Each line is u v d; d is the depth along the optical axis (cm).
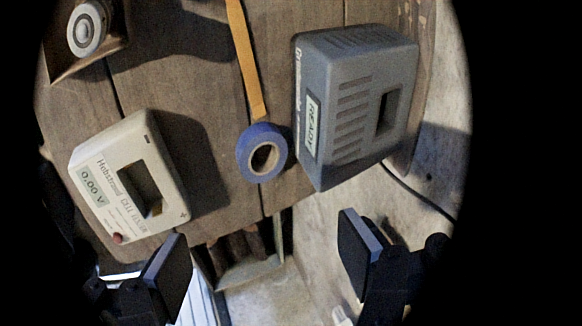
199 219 30.5
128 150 19.5
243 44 22.1
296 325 112.4
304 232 109.4
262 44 23.2
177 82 21.9
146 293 5.9
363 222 8.2
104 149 18.5
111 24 14.3
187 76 22.0
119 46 16.0
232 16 20.6
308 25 23.8
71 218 96.4
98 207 20.6
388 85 20.8
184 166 26.1
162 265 7.7
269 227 136.3
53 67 14.6
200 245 123.9
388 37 21.4
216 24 20.8
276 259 132.3
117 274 145.2
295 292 130.3
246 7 21.0
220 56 22.3
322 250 88.7
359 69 18.6
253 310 125.4
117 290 6.3
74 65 15.9
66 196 98.6
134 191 23.2
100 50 16.9
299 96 24.2
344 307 73.3
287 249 156.1
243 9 21.0
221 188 29.3
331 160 22.3
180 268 9.1
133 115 20.9
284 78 25.6
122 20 17.2
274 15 22.2
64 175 20.6
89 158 18.2
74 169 17.8
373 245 6.7
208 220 31.2
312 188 35.7
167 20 19.1
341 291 74.6
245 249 130.4
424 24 22.5
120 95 20.2
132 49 18.9
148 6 17.9
